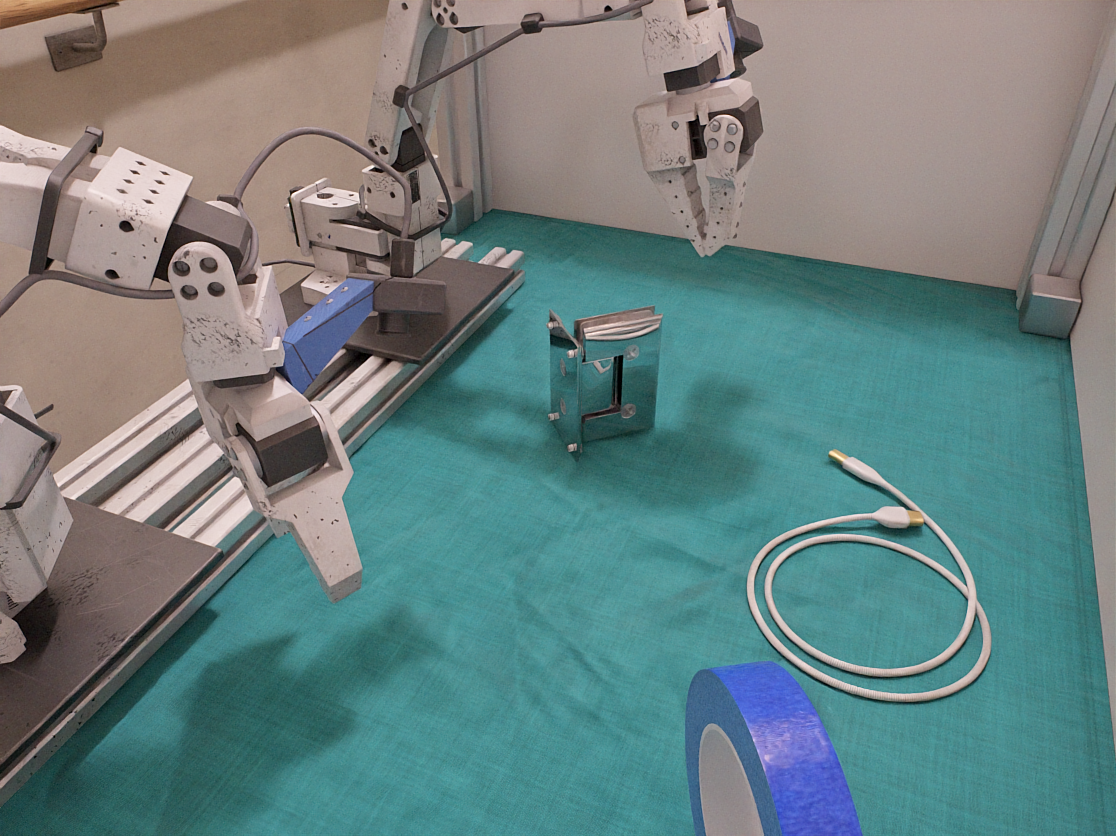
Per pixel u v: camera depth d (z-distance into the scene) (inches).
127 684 17.26
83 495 20.33
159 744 16.15
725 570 19.63
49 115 45.79
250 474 14.36
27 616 16.84
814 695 16.88
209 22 54.32
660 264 32.54
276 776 15.60
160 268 13.03
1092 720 16.36
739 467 22.64
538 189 35.80
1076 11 25.57
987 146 28.43
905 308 29.56
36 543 15.51
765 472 22.47
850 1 27.71
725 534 20.59
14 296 11.92
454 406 25.06
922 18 27.19
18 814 15.06
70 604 17.08
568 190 35.29
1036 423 24.09
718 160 19.62
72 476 20.80
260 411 14.20
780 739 10.75
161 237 12.25
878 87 28.74
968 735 16.13
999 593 18.99
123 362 53.94
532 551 20.19
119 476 21.21
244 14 56.86
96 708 16.66
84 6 43.02
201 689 17.14
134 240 12.22
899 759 15.74
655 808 15.03
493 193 36.75
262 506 14.52
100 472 20.83
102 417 53.38
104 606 17.03
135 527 18.88
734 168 19.55
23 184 11.78
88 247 12.17
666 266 32.40
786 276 31.62
